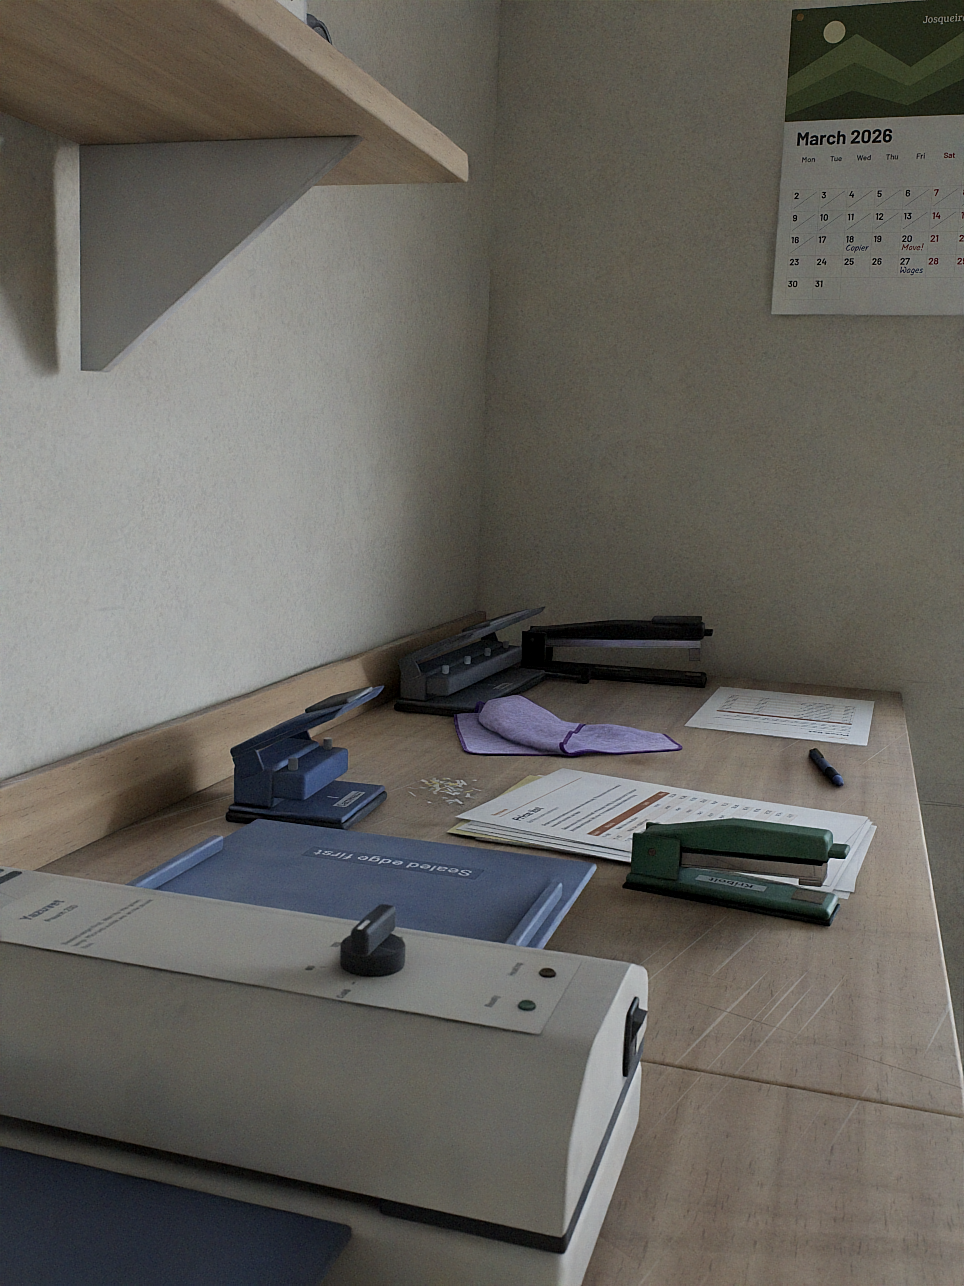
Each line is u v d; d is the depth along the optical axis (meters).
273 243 1.240
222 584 1.196
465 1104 0.427
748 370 1.839
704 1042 0.678
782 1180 0.549
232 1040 0.458
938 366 1.764
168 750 1.069
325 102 0.767
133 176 0.893
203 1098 0.449
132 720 1.064
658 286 1.861
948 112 1.716
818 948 0.818
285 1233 0.430
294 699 1.304
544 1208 0.415
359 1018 0.459
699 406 1.866
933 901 0.919
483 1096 0.429
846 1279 0.484
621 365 1.892
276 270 1.250
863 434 1.804
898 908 0.900
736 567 1.881
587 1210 0.456
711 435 1.867
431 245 1.672
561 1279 0.422
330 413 1.403
